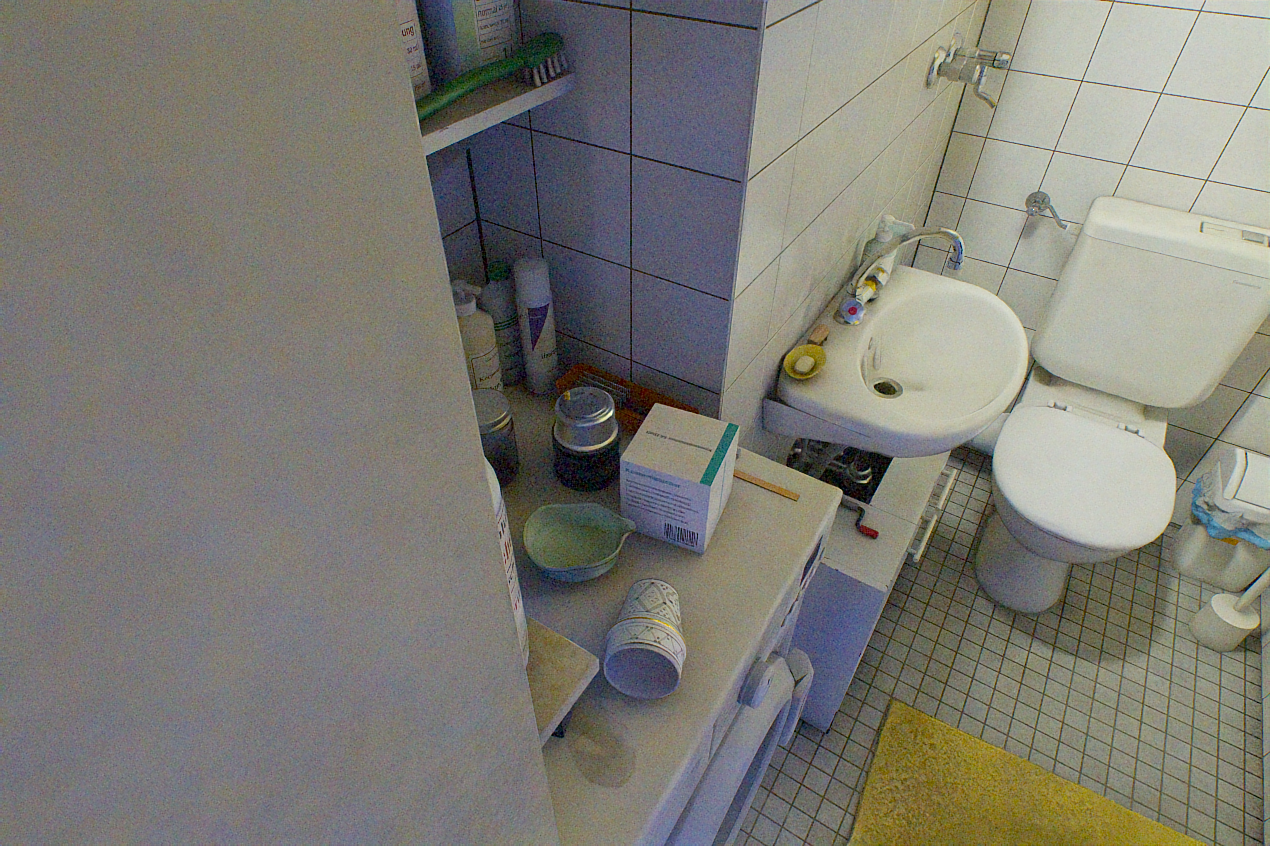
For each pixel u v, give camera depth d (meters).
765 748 1.161
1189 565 1.839
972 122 1.707
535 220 0.990
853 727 1.568
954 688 1.636
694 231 0.855
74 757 0.090
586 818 0.642
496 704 0.191
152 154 0.072
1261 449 1.768
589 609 0.804
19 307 0.068
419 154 0.101
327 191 0.091
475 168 0.996
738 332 0.944
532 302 0.978
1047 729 1.564
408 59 0.669
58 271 0.069
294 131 0.084
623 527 0.827
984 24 1.583
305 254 0.091
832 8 0.808
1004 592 1.778
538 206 0.974
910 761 1.500
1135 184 1.600
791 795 1.461
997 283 1.890
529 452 0.992
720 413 1.009
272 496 0.101
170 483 0.087
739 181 0.787
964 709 1.598
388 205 0.100
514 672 0.193
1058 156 1.650
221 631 0.102
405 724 0.155
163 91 0.071
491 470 0.292
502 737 0.202
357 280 0.100
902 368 1.352
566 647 0.381
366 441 0.113
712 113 0.757
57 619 0.082
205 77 0.074
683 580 0.833
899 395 1.301
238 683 0.109
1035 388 1.842
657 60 0.757
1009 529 1.598
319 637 0.121
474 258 1.077
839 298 1.328
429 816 0.181
